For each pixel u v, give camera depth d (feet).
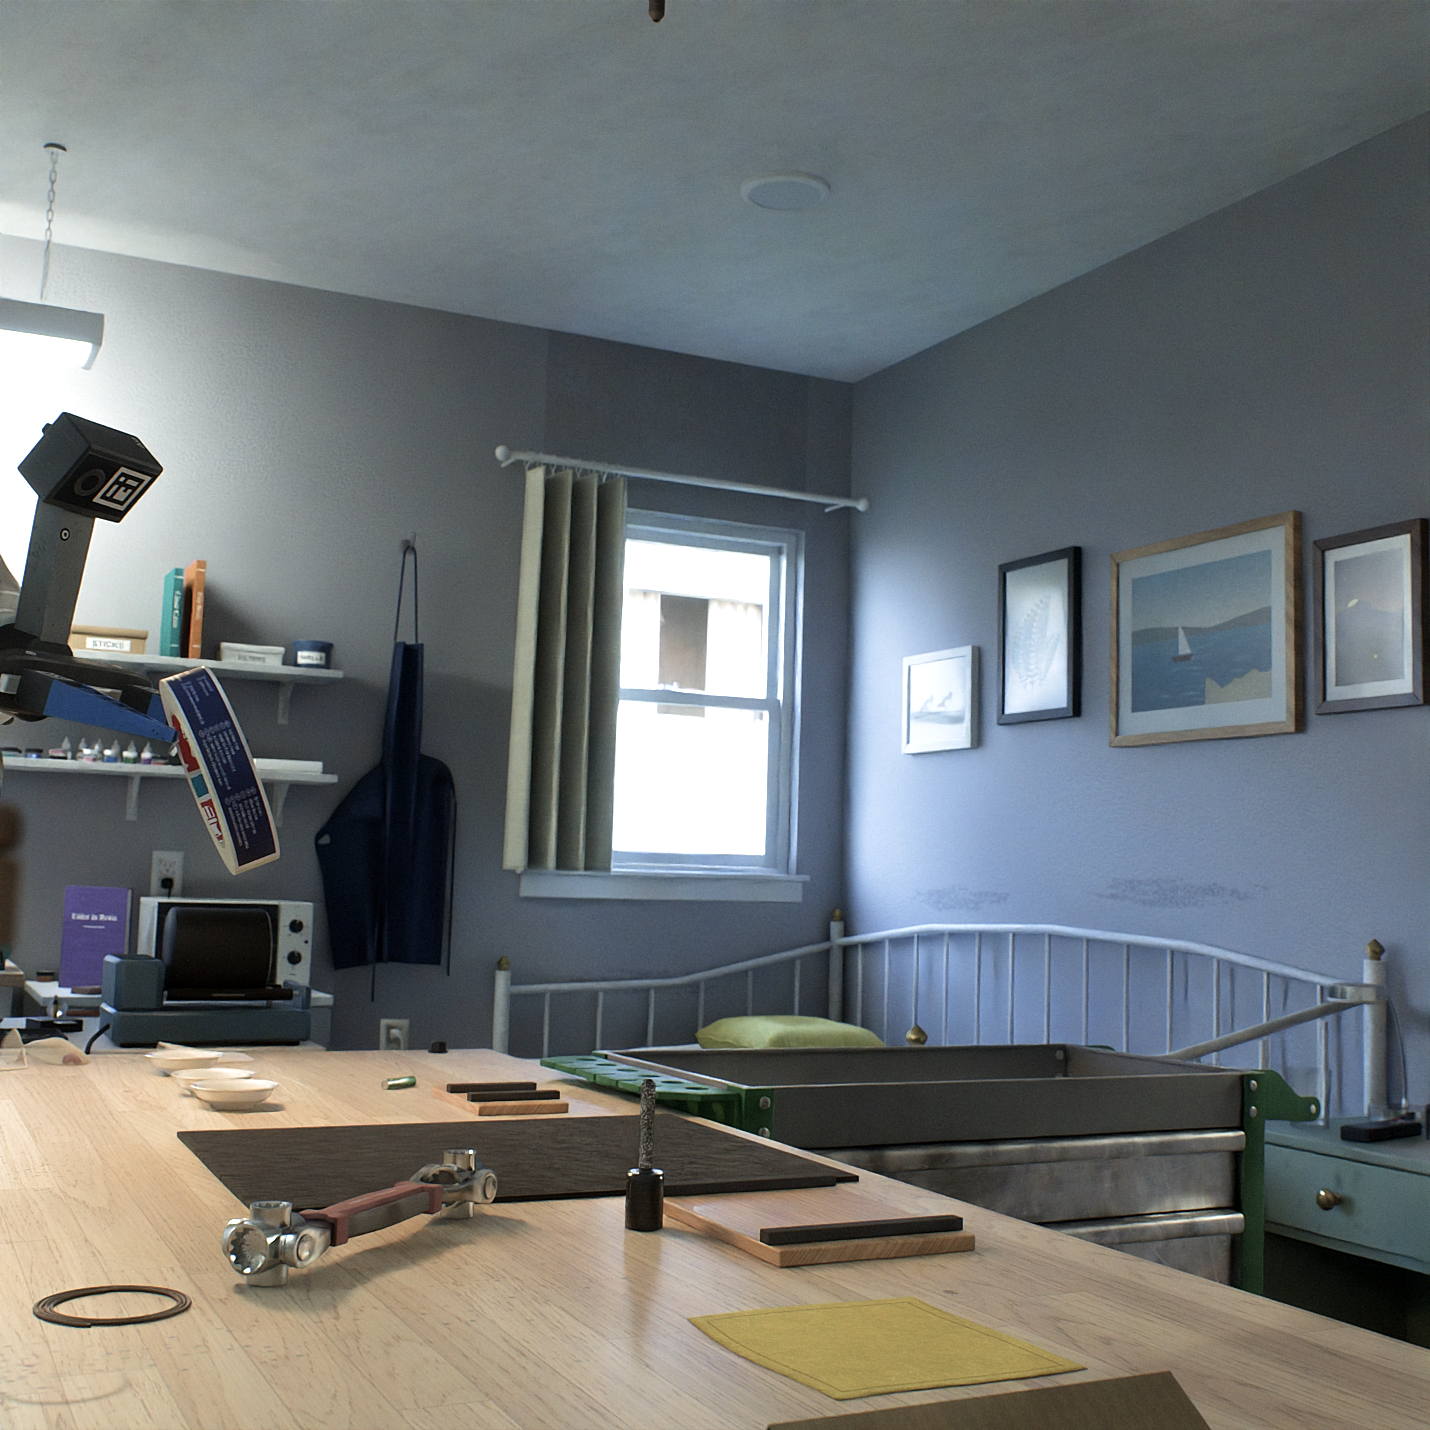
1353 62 9.720
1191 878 11.682
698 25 9.559
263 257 13.454
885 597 15.576
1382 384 10.464
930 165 11.340
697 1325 2.839
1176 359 12.208
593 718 14.445
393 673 13.960
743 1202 3.771
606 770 14.267
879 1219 3.623
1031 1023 13.167
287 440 13.934
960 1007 14.037
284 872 13.648
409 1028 13.995
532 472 14.287
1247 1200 6.373
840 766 15.996
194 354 13.656
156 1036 6.757
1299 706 10.852
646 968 14.966
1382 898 10.177
